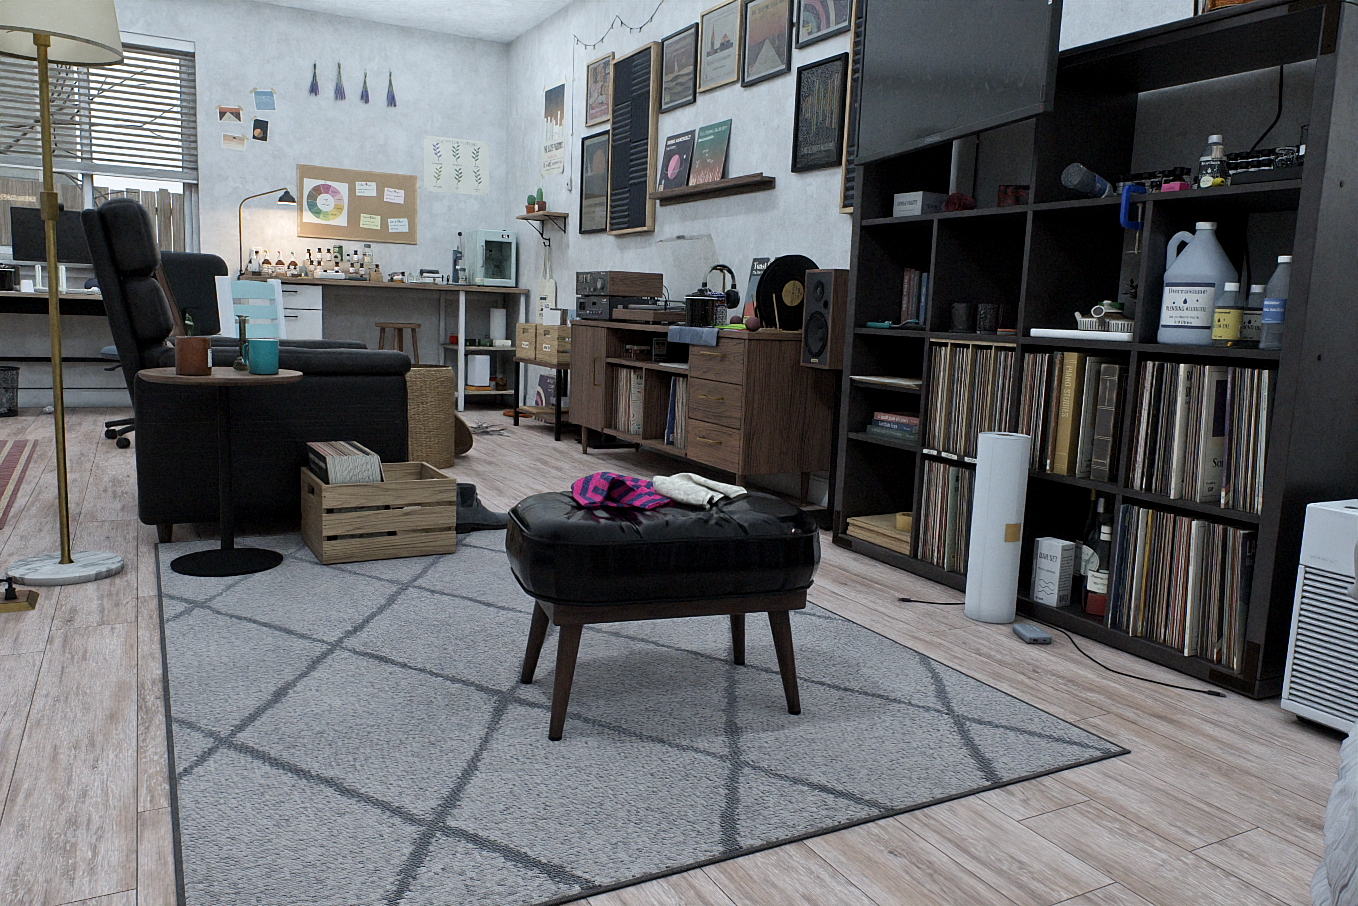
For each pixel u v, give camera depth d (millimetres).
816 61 4118
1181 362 2399
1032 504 2830
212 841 1434
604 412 5009
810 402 3981
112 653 2170
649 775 1692
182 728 1799
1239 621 2186
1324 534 1960
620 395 4943
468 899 1320
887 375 3447
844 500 3434
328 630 2359
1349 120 2025
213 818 1497
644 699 2021
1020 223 3019
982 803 1655
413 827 1495
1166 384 2355
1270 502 2123
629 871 1402
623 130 5711
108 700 1923
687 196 5138
